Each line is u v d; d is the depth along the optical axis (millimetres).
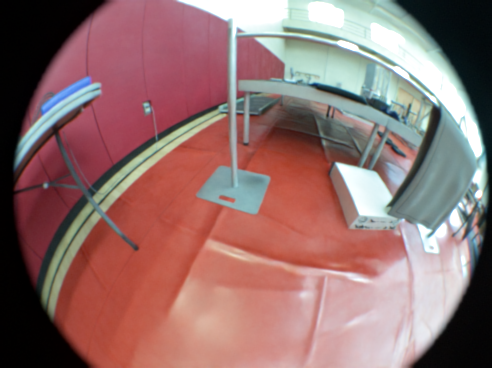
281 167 1113
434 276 290
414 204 473
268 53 3932
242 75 2833
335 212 800
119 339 199
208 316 408
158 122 1335
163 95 1237
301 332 359
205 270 552
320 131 1845
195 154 1229
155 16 454
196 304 439
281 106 2929
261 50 3269
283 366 249
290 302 460
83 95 143
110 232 604
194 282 507
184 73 1357
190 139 1473
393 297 359
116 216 695
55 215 355
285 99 3907
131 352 176
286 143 1437
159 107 1261
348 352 234
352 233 687
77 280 296
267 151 1289
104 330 187
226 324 391
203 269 554
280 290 500
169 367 192
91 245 501
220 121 1923
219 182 955
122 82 696
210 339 336
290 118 2187
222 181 963
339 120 2639
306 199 874
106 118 715
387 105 848
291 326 383
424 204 432
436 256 393
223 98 2477
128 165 1127
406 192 475
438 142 226
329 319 382
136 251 562
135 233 635
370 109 711
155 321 343
